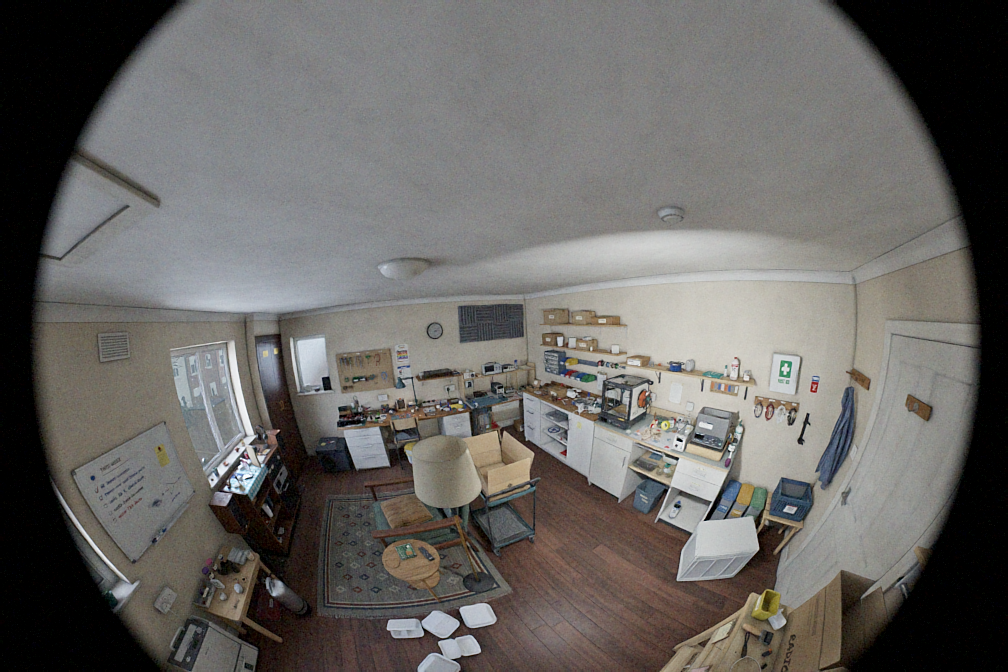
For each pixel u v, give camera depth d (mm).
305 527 1252
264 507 871
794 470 539
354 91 131
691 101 123
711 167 285
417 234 910
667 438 1723
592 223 880
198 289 377
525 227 955
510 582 1181
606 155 393
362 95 148
